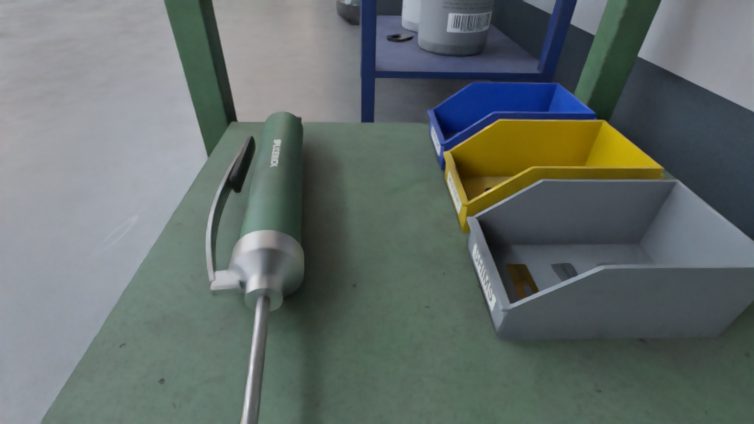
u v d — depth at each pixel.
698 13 0.523
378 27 1.102
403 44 0.955
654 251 0.366
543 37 0.960
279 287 0.289
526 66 0.830
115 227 0.671
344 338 0.296
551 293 0.266
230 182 0.416
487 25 0.869
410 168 0.504
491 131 0.446
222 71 0.584
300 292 0.332
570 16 0.730
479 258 0.342
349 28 1.952
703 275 0.259
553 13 0.746
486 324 0.310
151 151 0.889
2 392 0.437
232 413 0.250
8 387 0.442
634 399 0.263
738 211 0.468
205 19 0.520
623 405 0.260
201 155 0.880
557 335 0.297
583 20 0.789
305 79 1.315
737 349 0.297
